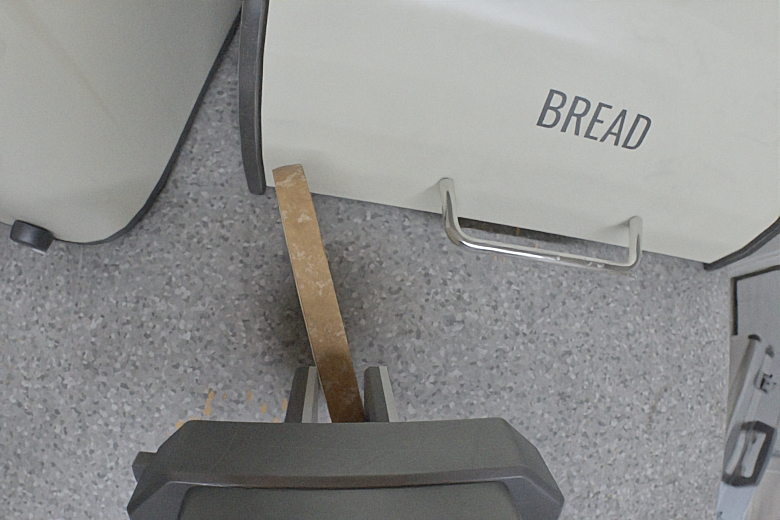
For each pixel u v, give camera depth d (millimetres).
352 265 287
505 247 245
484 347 287
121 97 194
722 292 327
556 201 265
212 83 302
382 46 200
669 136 223
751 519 1209
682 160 233
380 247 293
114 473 234
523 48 200
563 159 238
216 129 295
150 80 214
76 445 233
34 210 195
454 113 221
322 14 191
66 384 241
